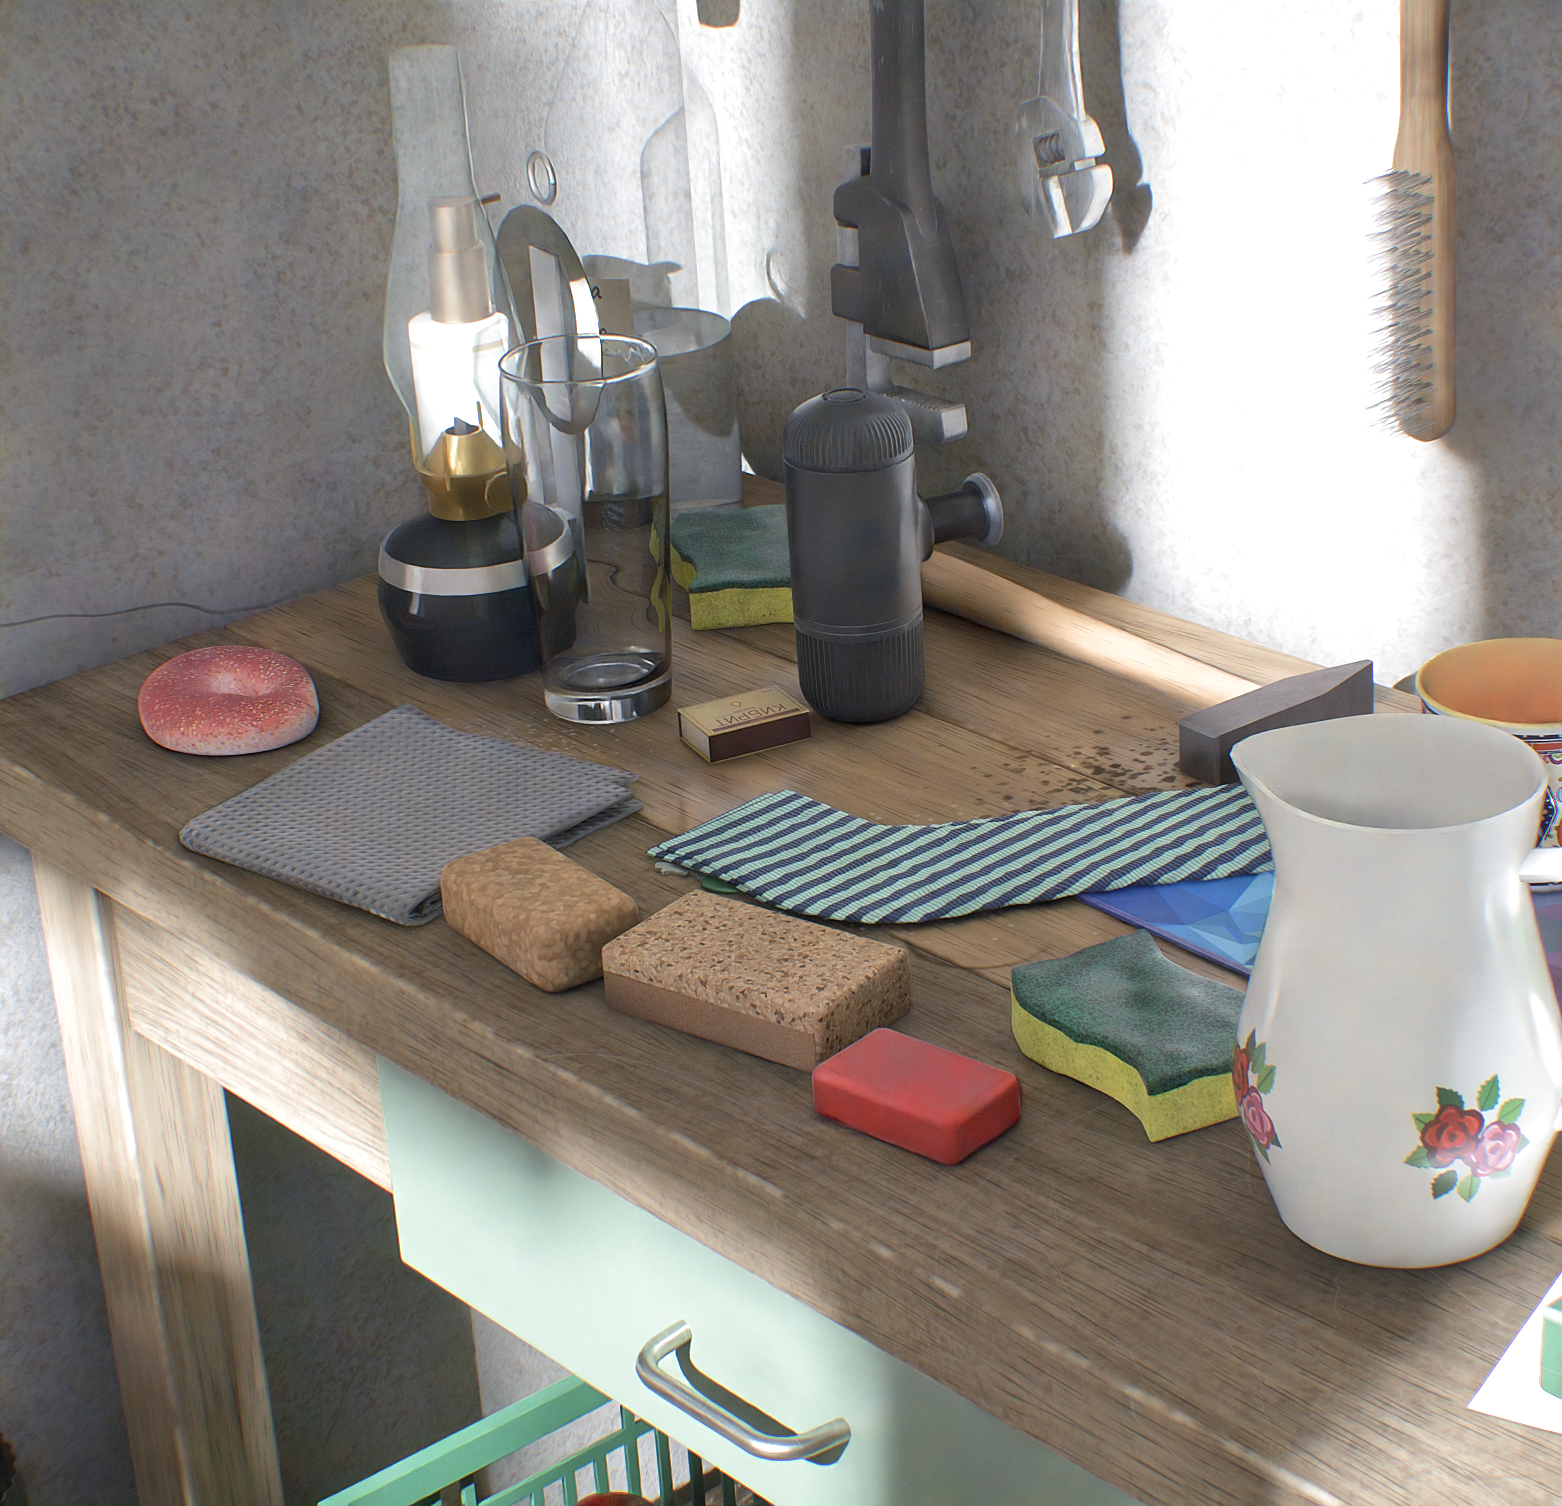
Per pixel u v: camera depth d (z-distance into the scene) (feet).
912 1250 4.012
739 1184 4.206
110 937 5.673
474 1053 4.608
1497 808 3.897
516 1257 4.833
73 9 5.526
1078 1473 3.968
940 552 6.060
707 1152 4.247
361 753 5.317
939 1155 4.167
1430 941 3.734
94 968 5.700
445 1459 6.280
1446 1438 3.618
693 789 5.220
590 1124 4.433
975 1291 3.926
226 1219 5.990
